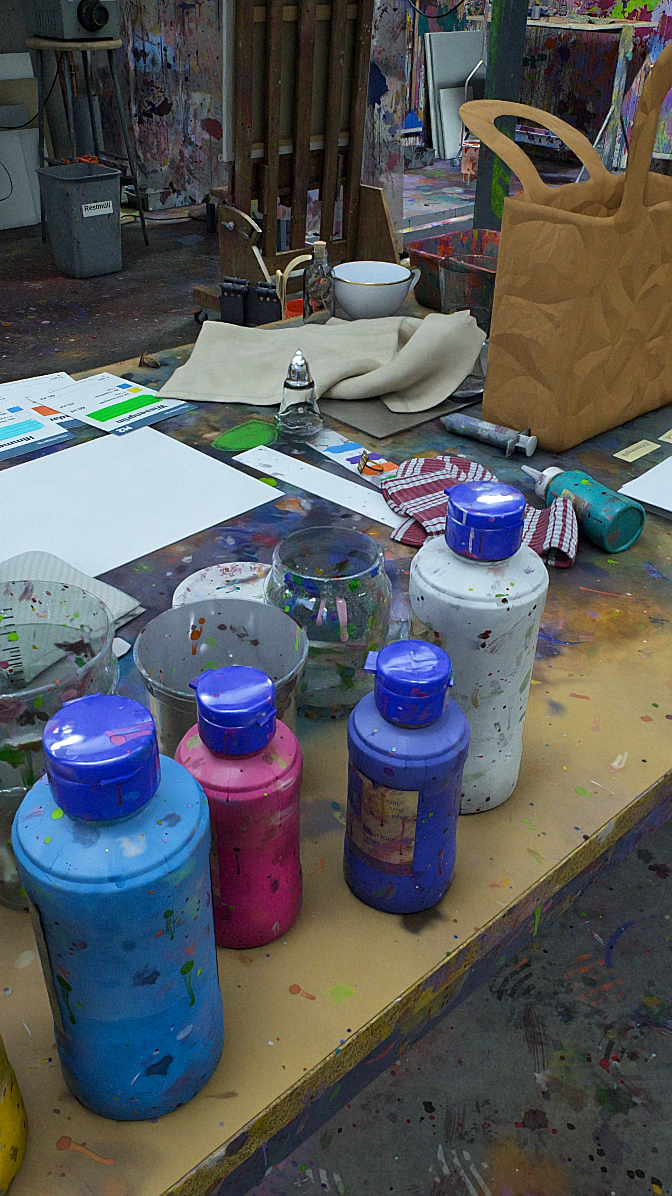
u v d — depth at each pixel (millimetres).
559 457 969
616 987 1335
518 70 3129
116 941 357
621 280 923
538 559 521
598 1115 1189
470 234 1415
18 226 4689
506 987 1332
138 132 4749
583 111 6176
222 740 433
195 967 390
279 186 3374
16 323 3549
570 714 646
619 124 6036
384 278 1317
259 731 434
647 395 1041
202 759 444
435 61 6181
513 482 922
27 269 4119
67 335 3454
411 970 483
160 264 4222
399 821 475
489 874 533
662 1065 1244
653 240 927
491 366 988
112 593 737
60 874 343
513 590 495
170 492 888
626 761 609
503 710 533
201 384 1098
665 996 1325
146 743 342
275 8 2995
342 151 3487
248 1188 453
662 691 667
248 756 441
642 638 718
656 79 829
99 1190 395
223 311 3089
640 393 1029
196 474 919
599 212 1017
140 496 881
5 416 1021
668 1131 1174
